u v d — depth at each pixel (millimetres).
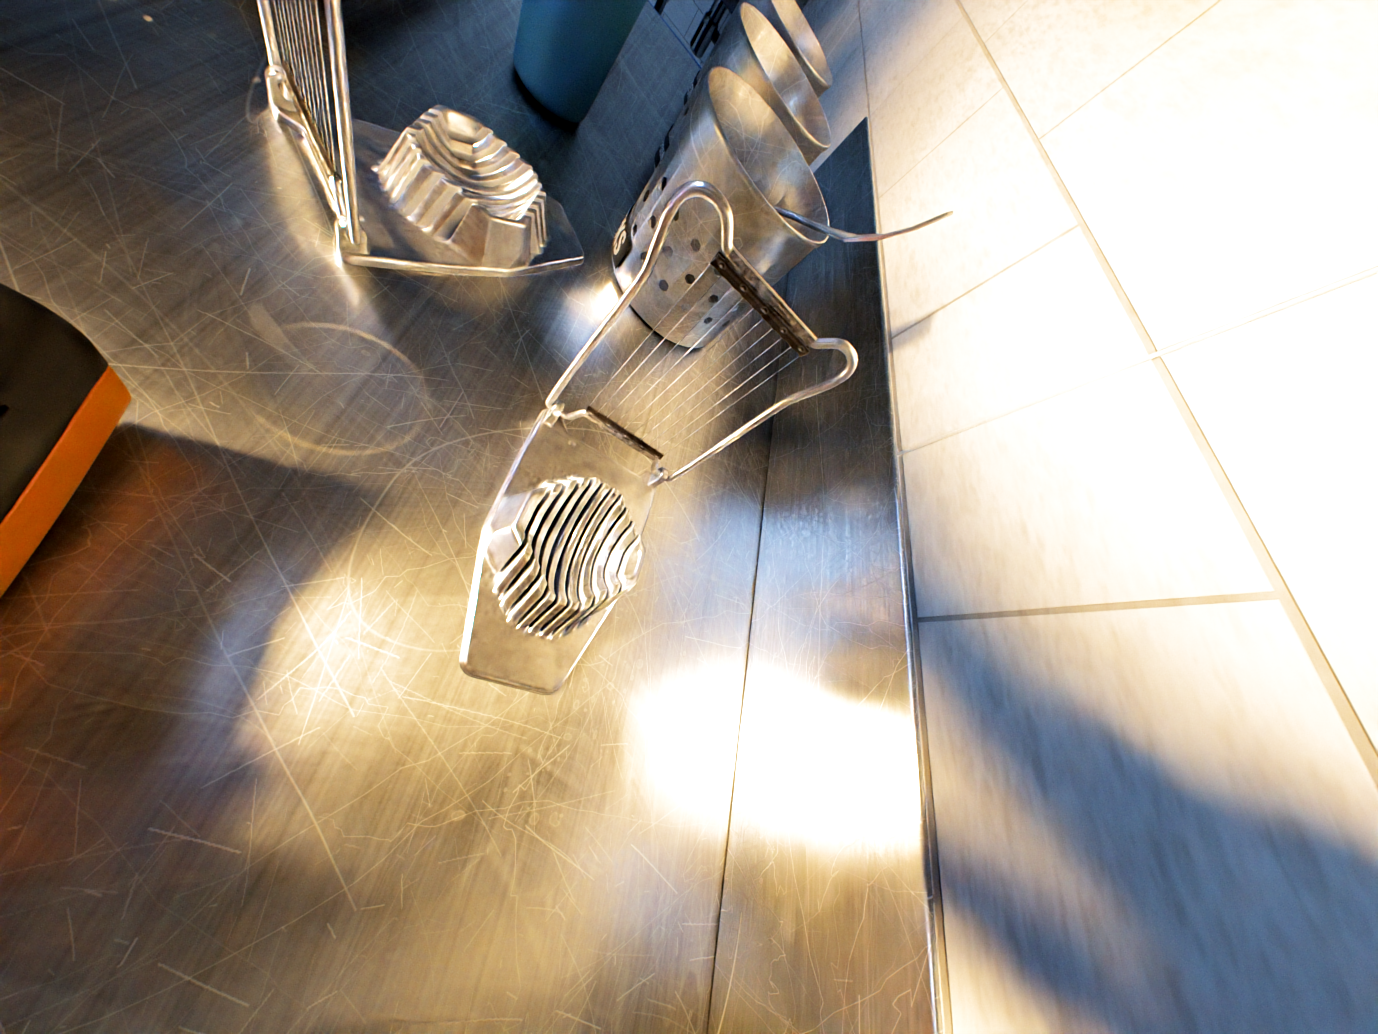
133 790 100
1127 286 170
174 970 97
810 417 294
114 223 124
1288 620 105
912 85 403
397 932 122
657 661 205
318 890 115
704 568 242
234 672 116
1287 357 125
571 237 240
